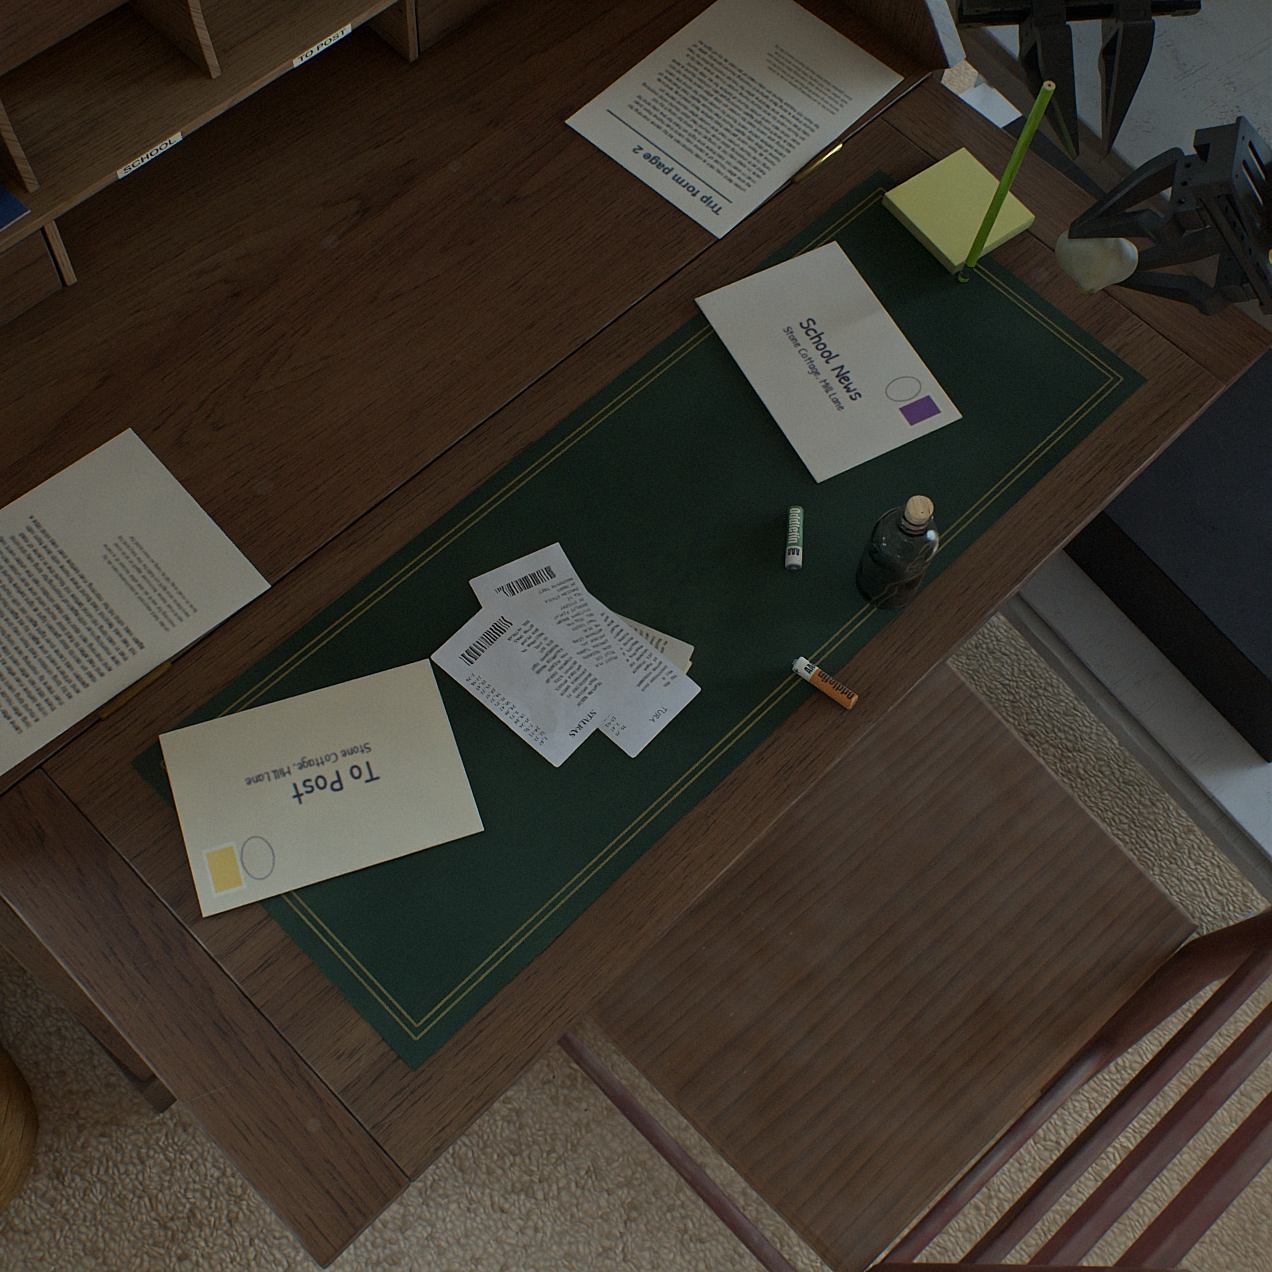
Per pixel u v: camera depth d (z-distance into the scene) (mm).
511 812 976
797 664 1020
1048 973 1280
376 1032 915
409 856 959
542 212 1171
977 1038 1254
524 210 1171
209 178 1163
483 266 1147
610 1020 1240
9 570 1020
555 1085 1655
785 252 1171
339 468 1069
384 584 1034
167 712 987
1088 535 1660
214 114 1104
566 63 1234
